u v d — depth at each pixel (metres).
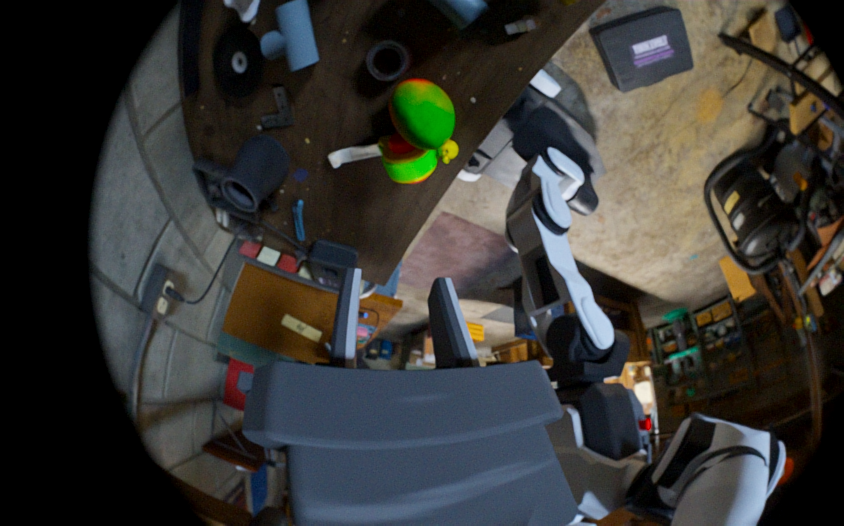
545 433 0.066
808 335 0.803
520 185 0.878
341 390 0.054
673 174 1.228
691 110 0.857
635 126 1.009
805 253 1.881
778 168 0.796
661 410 3.716
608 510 0.227
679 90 0.789
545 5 0.159
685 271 2.313
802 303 0.892
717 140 0.955
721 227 1.177
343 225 0.446
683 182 1.268
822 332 1.175
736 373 2.465
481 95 0.252
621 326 3.041
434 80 0.234
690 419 0.145
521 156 1.033
